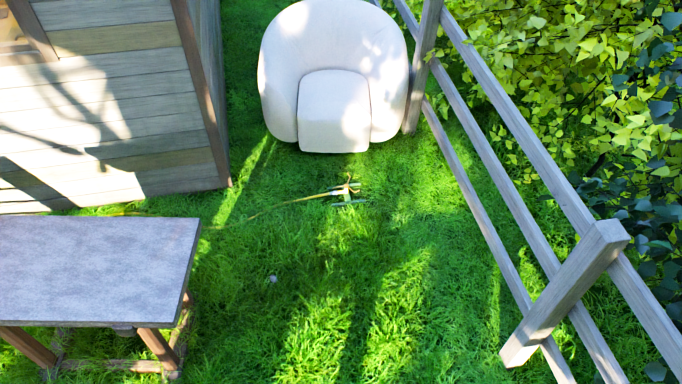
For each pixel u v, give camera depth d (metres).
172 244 1.917
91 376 2.187
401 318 2.515
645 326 1.474
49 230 1.952
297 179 3.140
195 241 1.952
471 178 3.163
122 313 1.713
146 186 2.928
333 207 2.984
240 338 2.387
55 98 2.327
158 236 1.942
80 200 2.897
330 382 2.246
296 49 3.186
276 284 2.524
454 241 2.824
